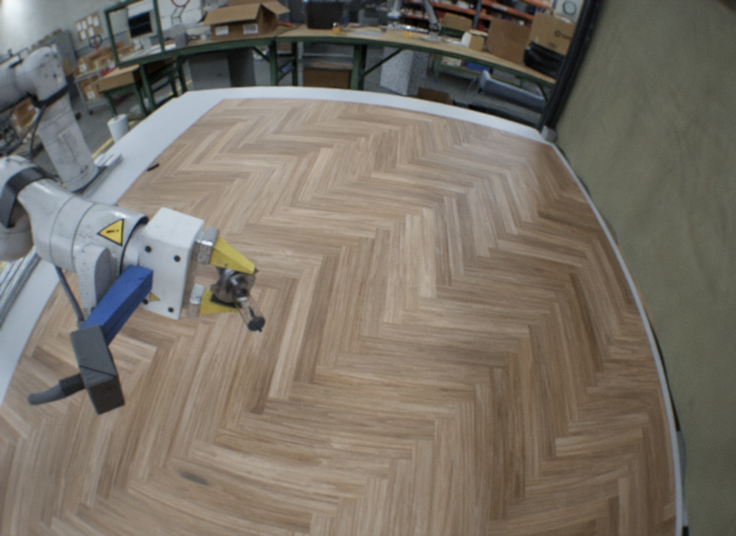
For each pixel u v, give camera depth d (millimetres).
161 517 199
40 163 2190
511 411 303
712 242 263
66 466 197
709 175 253
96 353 129
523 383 324
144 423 257
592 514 217
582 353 352
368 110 739
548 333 369
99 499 189
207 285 374
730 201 216
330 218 465
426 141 652
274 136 620
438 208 502
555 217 532
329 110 723
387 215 479
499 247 460
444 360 339
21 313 299
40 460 187
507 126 799
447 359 340
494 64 1499
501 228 489
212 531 203
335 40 1528
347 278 399
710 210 261
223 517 214
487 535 218
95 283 154
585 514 219
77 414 240
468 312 381
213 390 294
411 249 439
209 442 259
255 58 4069
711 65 183
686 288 321
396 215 481
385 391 313
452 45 1698
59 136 355
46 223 157
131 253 200
